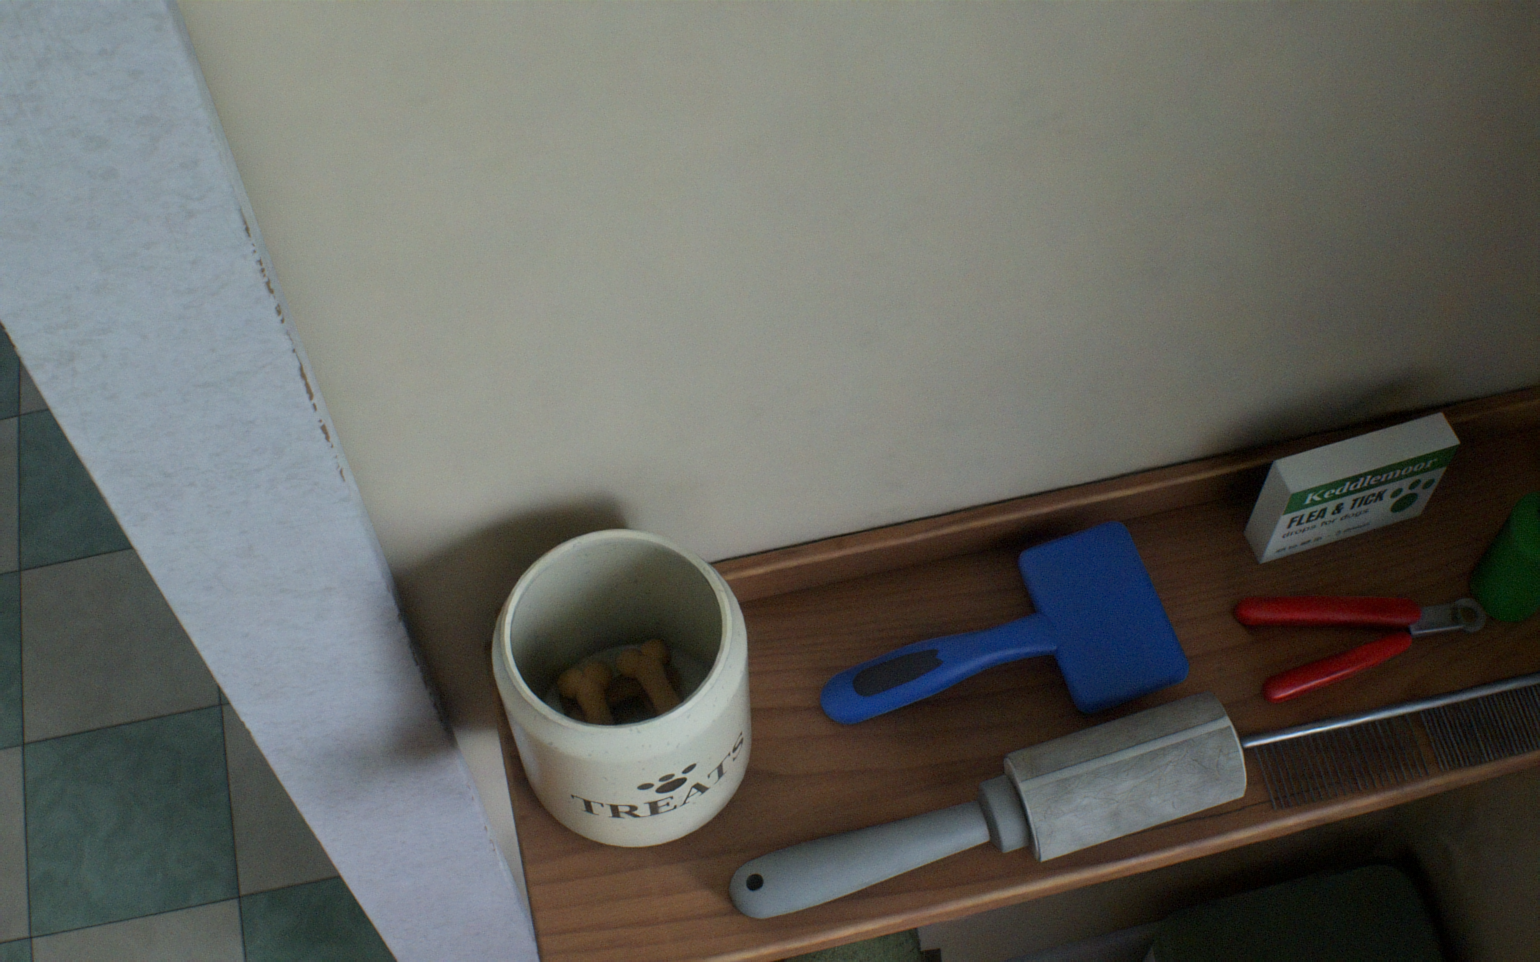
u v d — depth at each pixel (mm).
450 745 944
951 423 825
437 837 1042
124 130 536
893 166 665
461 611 864
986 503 895
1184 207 727
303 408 674
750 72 606
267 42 545
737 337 731
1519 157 751
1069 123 667
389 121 586
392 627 826
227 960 1785
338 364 685
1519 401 922
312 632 813
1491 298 844
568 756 742
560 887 819
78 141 535
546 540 828
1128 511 913
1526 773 1312
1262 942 1451
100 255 579
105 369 627
